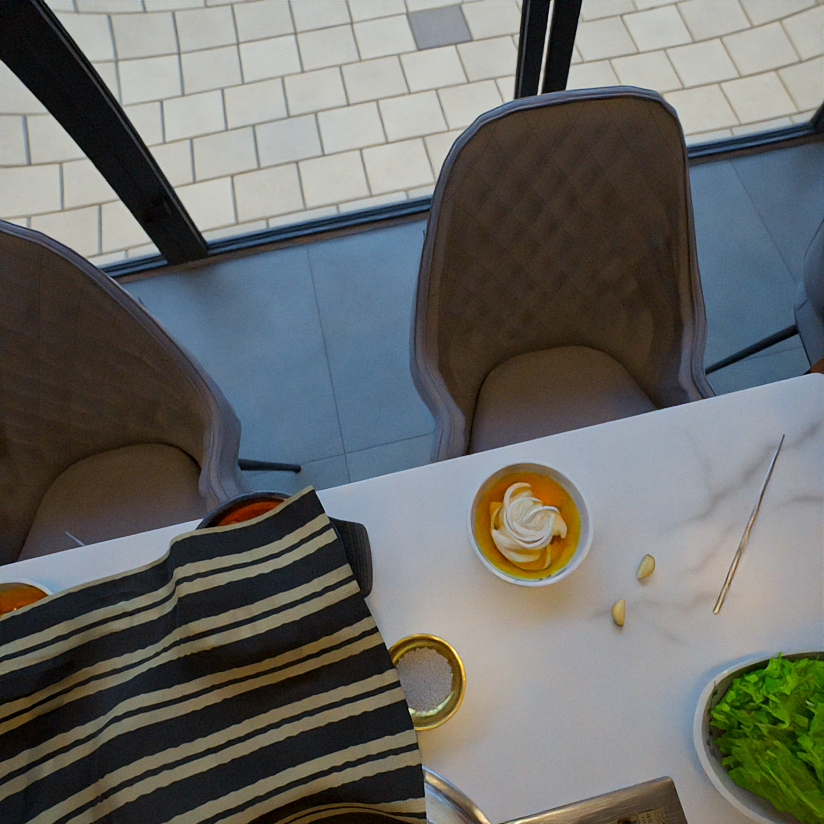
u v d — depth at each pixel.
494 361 1.040
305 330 1.579
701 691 0.592
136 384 0.874
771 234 1.672
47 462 0.961
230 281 1.638
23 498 0.948
